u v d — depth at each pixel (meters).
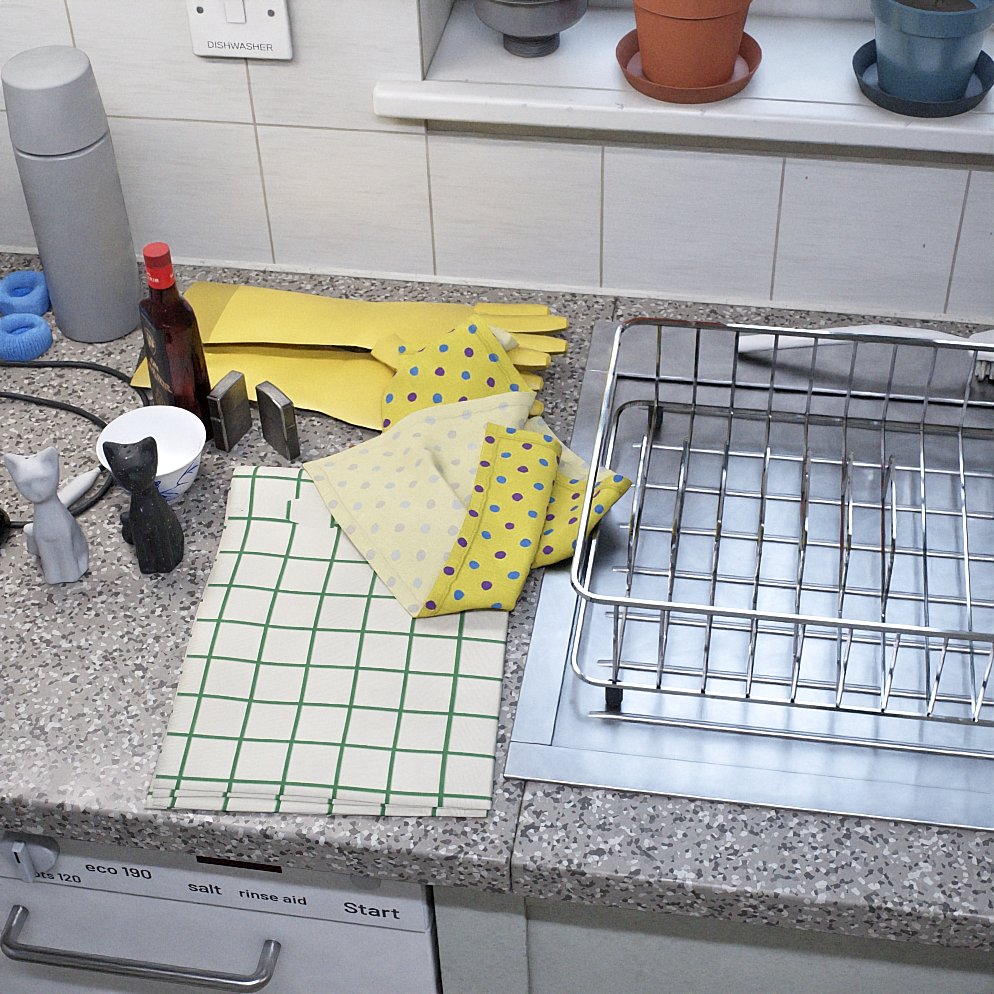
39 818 1.128
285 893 1.206
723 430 1.375
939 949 1.131
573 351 1.453
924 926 1.048
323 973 1.282
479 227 1.489
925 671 1.154
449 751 1.131
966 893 1.046
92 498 1.326
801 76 1.388
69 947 1.319
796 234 1.441
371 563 1.255
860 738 1.137
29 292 1.527
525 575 1.227
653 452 1.358
